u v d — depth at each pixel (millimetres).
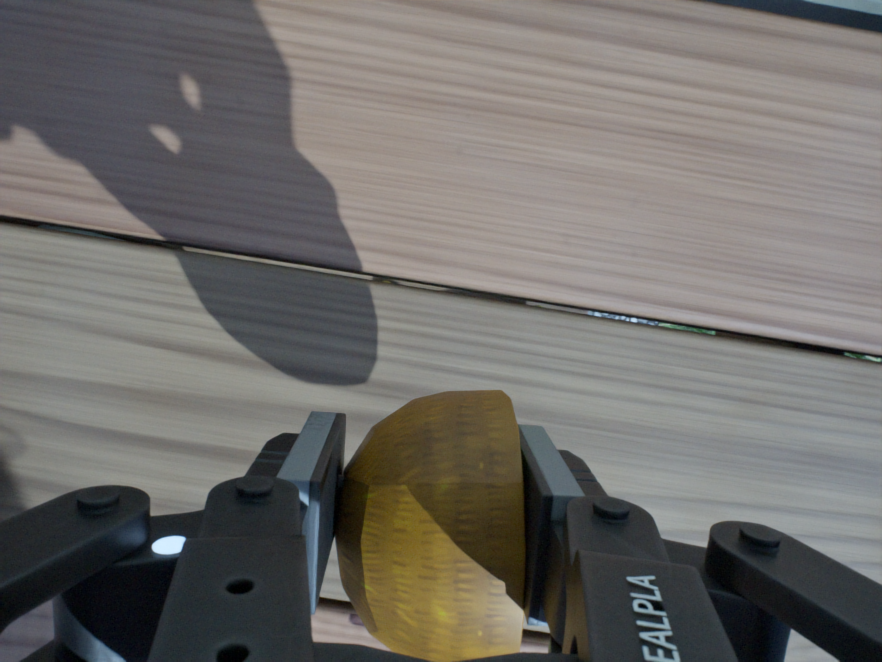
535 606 98
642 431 191
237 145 190
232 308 191
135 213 191
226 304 191
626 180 190
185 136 190
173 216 191
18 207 191
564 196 190
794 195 190
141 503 80
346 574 115
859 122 190
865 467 191
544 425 191
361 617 115
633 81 190
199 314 191
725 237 190
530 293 191
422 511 105
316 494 93
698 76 190
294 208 191
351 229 191
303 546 63
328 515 108
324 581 192
